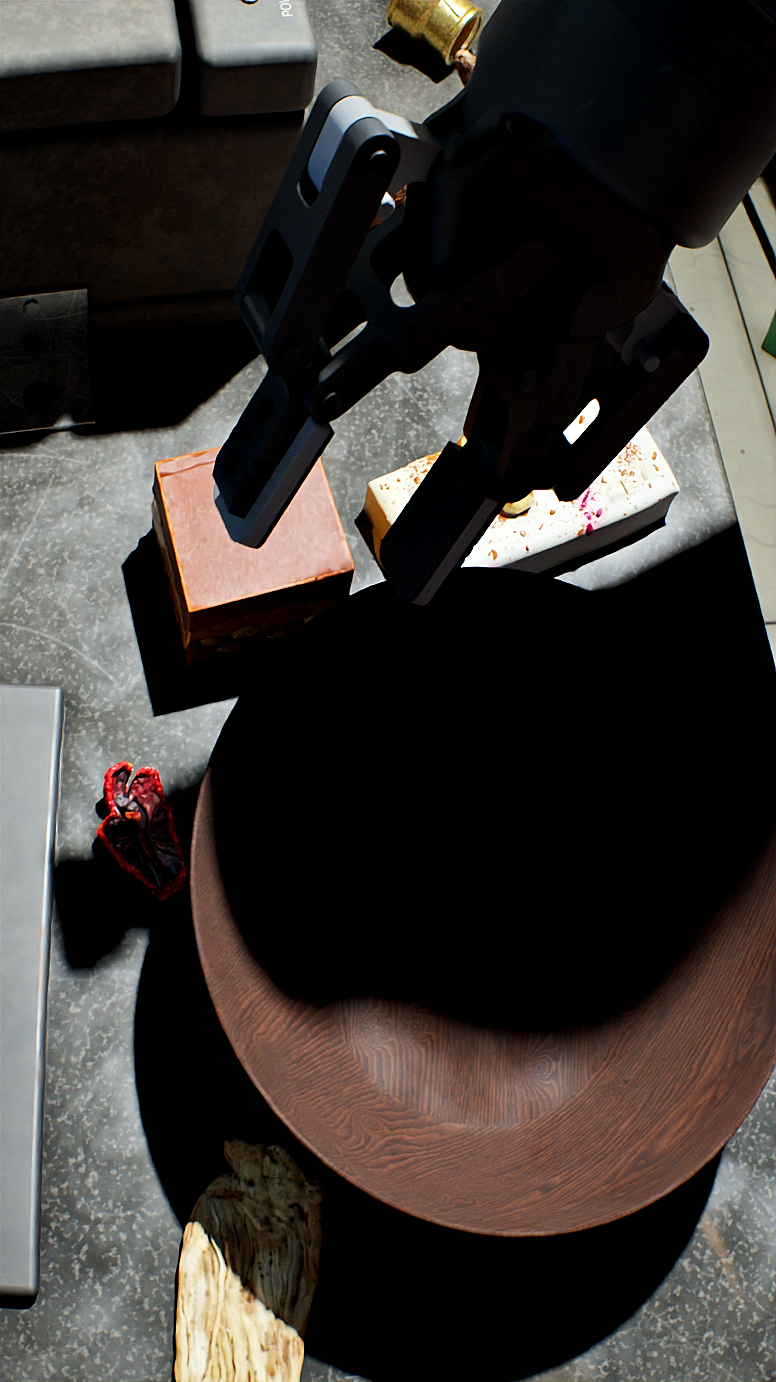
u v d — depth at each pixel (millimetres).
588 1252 441
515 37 356
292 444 397
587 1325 431
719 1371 429
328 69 642
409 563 450
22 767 477
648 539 556
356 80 641
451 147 360
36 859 465
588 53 344
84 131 478
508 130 359
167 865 474
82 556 520
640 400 434
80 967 458
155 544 526
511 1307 431
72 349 549
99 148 481
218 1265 420
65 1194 428
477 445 440
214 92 473
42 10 457
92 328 546
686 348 428
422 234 381
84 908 467
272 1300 418
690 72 339
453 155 360
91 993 455
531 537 530
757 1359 432
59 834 476
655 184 352
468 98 364
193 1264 418
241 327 572
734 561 557
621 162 349
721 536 561
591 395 453
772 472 1778
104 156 484
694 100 343
